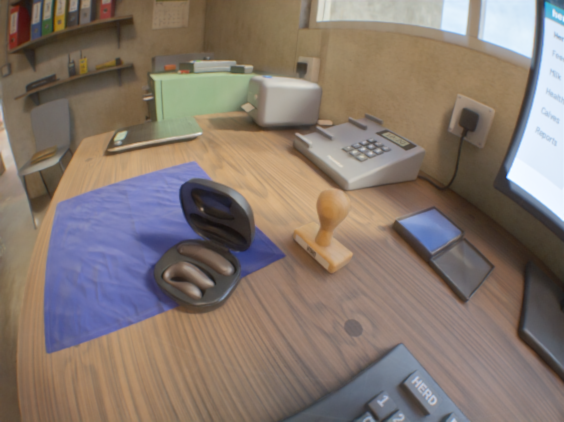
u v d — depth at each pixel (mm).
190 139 489
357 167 371
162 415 102
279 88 501
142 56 1393
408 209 338
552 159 131
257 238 257
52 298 145
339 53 593
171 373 130
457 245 269
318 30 624
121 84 1424
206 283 181
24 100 935
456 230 280
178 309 176
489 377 116
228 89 700
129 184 320
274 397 126
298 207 313
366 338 168
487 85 289
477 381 117
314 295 203
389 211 328
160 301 177
